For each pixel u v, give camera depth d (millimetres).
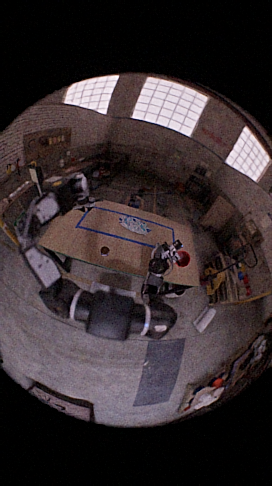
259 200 1247
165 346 1065
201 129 1647
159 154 3191
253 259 1486
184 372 788
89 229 838
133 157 3479
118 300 224
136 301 1359
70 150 1375
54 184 189
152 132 2369
